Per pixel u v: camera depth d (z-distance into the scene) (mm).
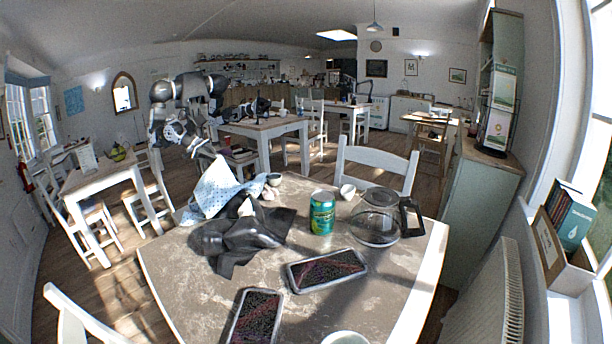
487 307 392
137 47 3623
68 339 111
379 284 395
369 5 3036
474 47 2960
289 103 6384
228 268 405
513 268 390
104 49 2781
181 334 276
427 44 3650
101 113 3482
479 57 2672
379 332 295
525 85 639
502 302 320
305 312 346
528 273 358
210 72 5647
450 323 633
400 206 483
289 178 869
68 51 1775
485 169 738
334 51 8816
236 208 615
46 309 486
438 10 2552
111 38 2422
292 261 469
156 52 4127
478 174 770
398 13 3221
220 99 991
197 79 801
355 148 898
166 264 432
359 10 3384
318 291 391
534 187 468
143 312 867
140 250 461
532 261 362
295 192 764
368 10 3323
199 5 2532
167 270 415
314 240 534
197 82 806
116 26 2048
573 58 196
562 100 295
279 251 499
